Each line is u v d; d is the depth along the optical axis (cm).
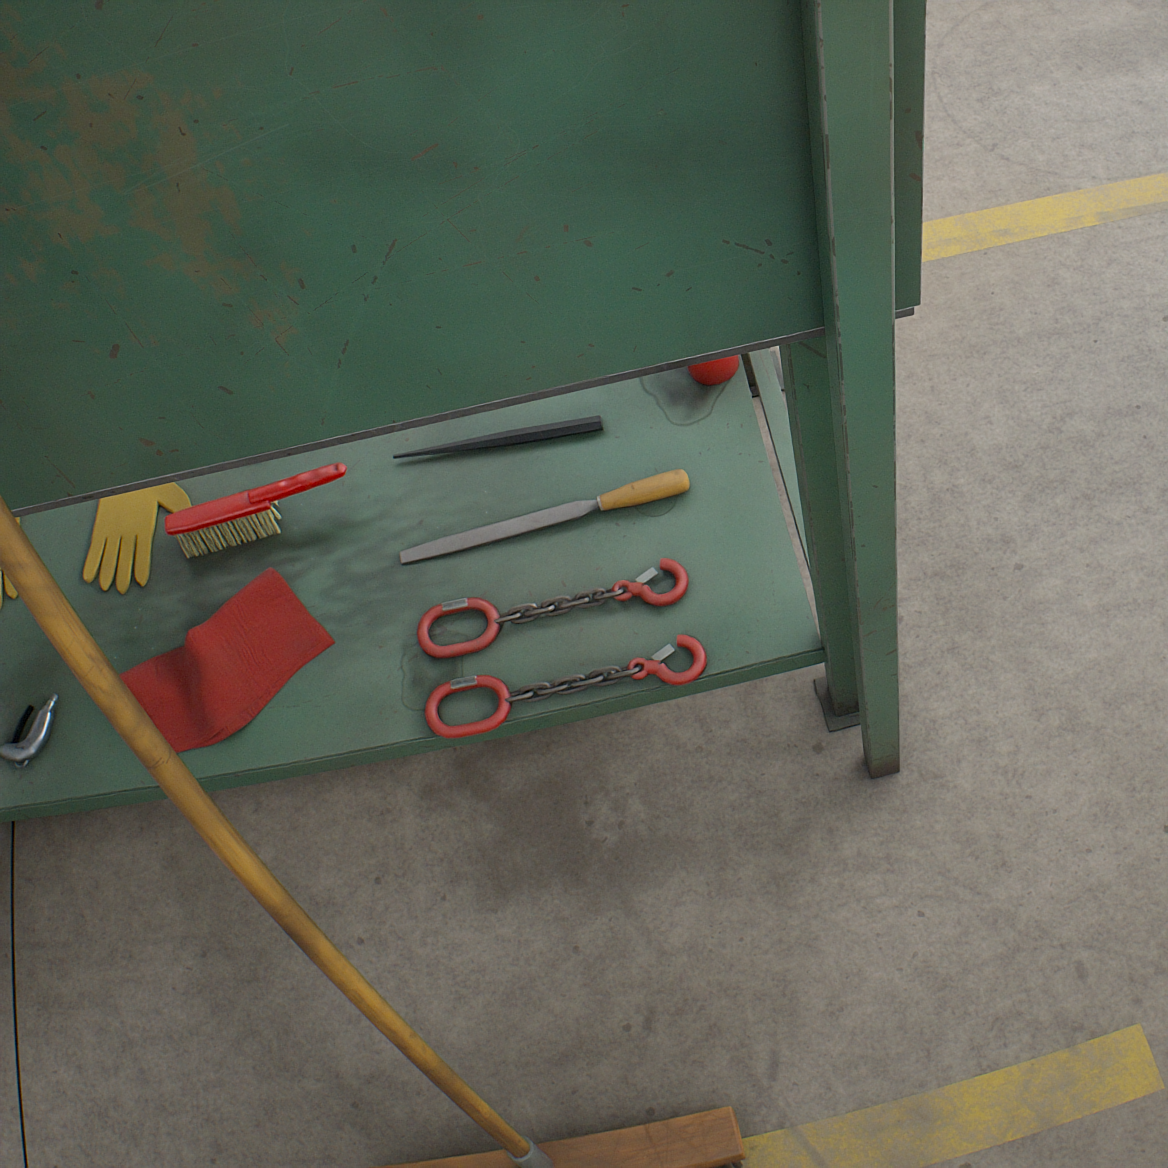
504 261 69.8
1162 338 200.2
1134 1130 123.1
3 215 54.6
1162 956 137.3
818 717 158.0
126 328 63.6
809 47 62.3
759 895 142.1
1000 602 169.5
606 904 140.4
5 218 54.8
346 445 160.4
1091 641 165.7
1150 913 140.9
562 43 59.6
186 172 57.3
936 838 147.5
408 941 135.1
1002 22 253.8
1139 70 244.5
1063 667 163.1
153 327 64.3
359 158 60.7
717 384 168.6
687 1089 125.7
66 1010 122.3
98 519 149.6
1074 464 184.4
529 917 138.6
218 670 134.2
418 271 68.2
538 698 137.7
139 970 127.8
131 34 50.2
